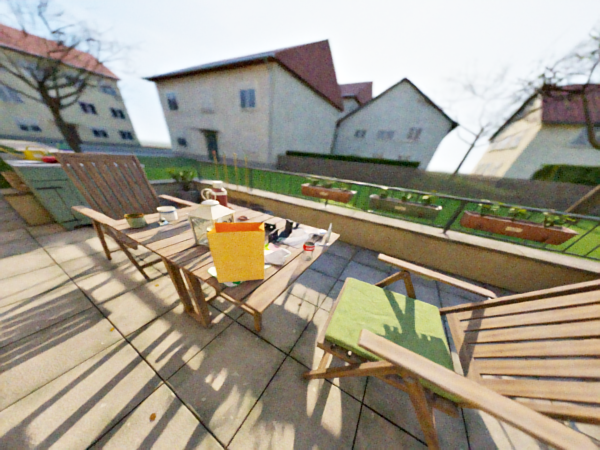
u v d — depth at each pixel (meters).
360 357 0.626
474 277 1.695
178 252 0.748
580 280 1.348
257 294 0.566
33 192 1.790
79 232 1.893
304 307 1.225
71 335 0.922
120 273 1.375
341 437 0.669
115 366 0.815
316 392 0.790
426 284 1.583
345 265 1.753
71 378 0.761
